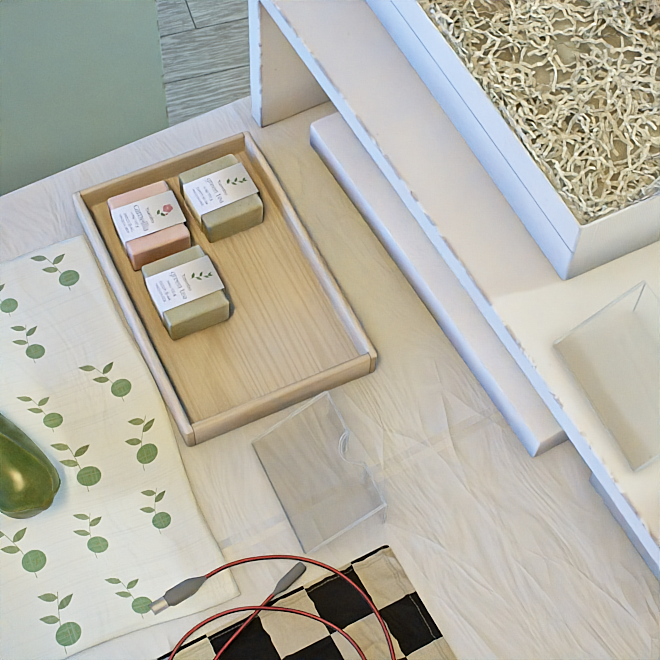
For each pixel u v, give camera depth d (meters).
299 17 1.063
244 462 1.080
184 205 1.198
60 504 1.054
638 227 0.929
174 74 2.219
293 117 1.261
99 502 1.057
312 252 1.151
